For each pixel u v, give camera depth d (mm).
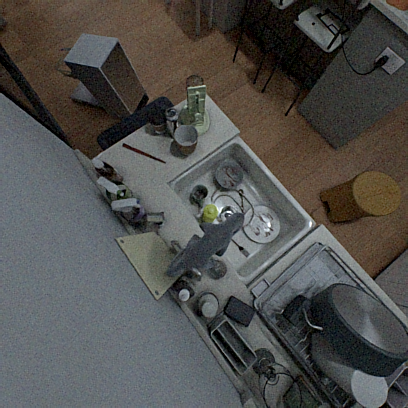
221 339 723
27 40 2140
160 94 2031
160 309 490
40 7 2239
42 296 212
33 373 159
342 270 793
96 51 1416
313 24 1408
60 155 601
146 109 1213
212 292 755
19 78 1967
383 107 1418
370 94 1433
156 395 269
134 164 879
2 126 395
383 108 1421
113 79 1495
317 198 1821
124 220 725
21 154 385
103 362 226
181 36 2195
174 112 808
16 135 423
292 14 1789
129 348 283
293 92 2065
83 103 1991
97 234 452
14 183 302
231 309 729
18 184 309
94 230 451
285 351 731
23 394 145
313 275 787
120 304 339
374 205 1402
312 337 709
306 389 649
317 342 690
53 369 174
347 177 1870
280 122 1985
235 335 727
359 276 793
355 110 1574
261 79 2093
